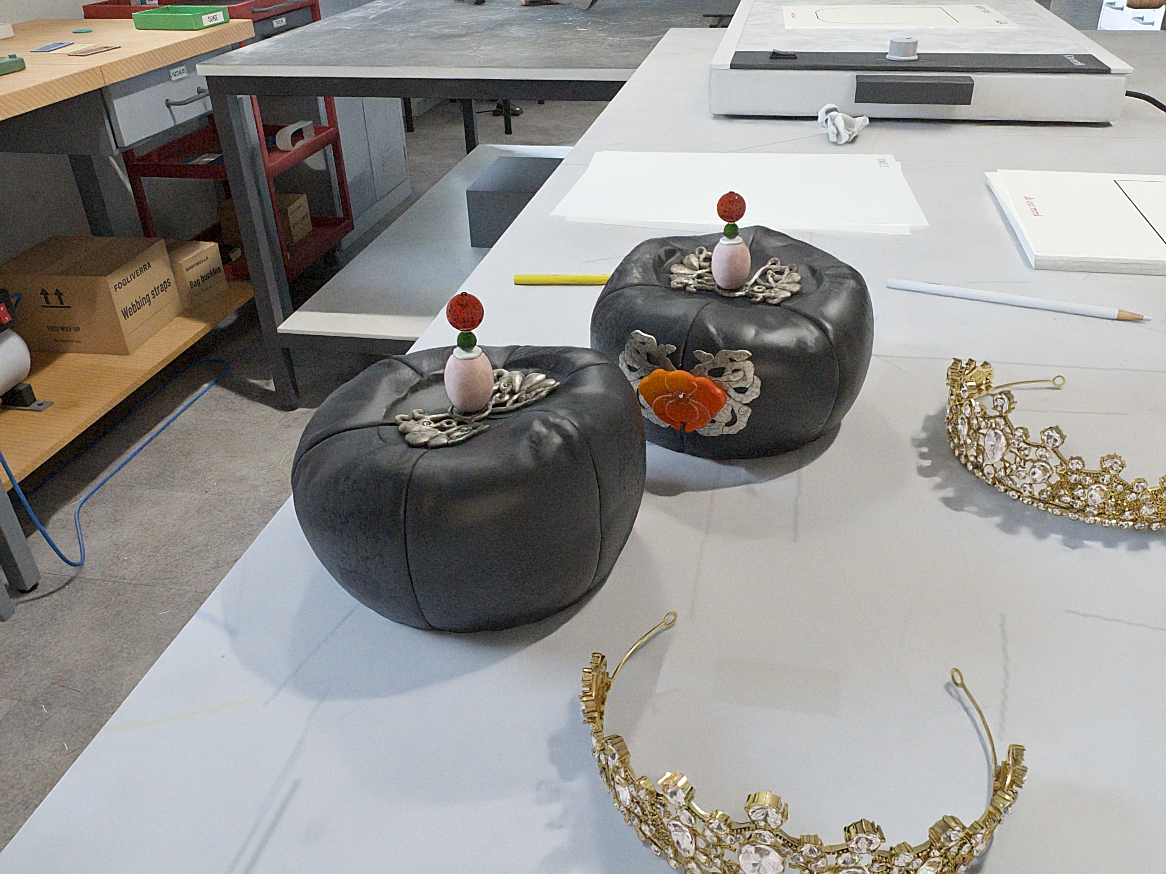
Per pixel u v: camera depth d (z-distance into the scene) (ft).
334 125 9.905
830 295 1.556
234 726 1.119
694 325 1.482
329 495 1.160
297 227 10.152
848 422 1.682
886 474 1.539
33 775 4.799
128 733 1.114
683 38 5.235
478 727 1.110
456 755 1.076
